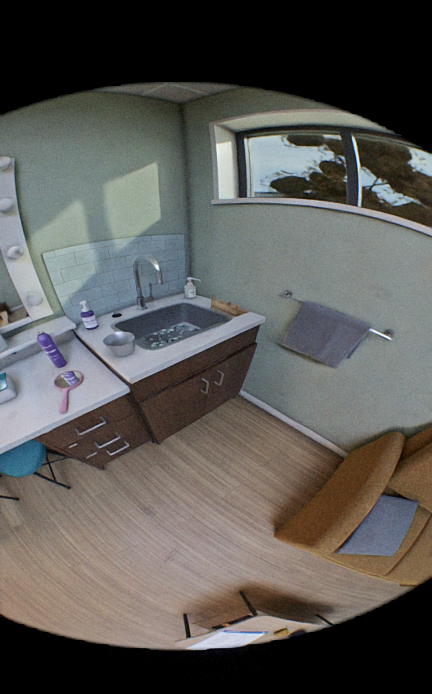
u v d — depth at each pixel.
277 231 0.601
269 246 0.682
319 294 0.679
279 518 0.751
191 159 0.461
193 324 1.107
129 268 0.874
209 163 0.449
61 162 0.268
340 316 0.606
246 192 0.607
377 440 0.705
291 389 1.122
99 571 0.450
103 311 0.962
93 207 0.542
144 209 0.666
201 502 0.897
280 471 1.017
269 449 1.156
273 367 1.136
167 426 1.049
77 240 0.631
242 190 0.608
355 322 0.572
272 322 0.955
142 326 0.989
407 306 0.420
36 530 0.638
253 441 1.216
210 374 0.936
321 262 0.578
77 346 0.886
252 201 0.533
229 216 0.679
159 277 0.737
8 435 0.501
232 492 0.938
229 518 0.796
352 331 0.596
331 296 0.645
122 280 0.902
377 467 0.509
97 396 0.644
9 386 0.619
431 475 0.301
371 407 0.741
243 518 0.786
